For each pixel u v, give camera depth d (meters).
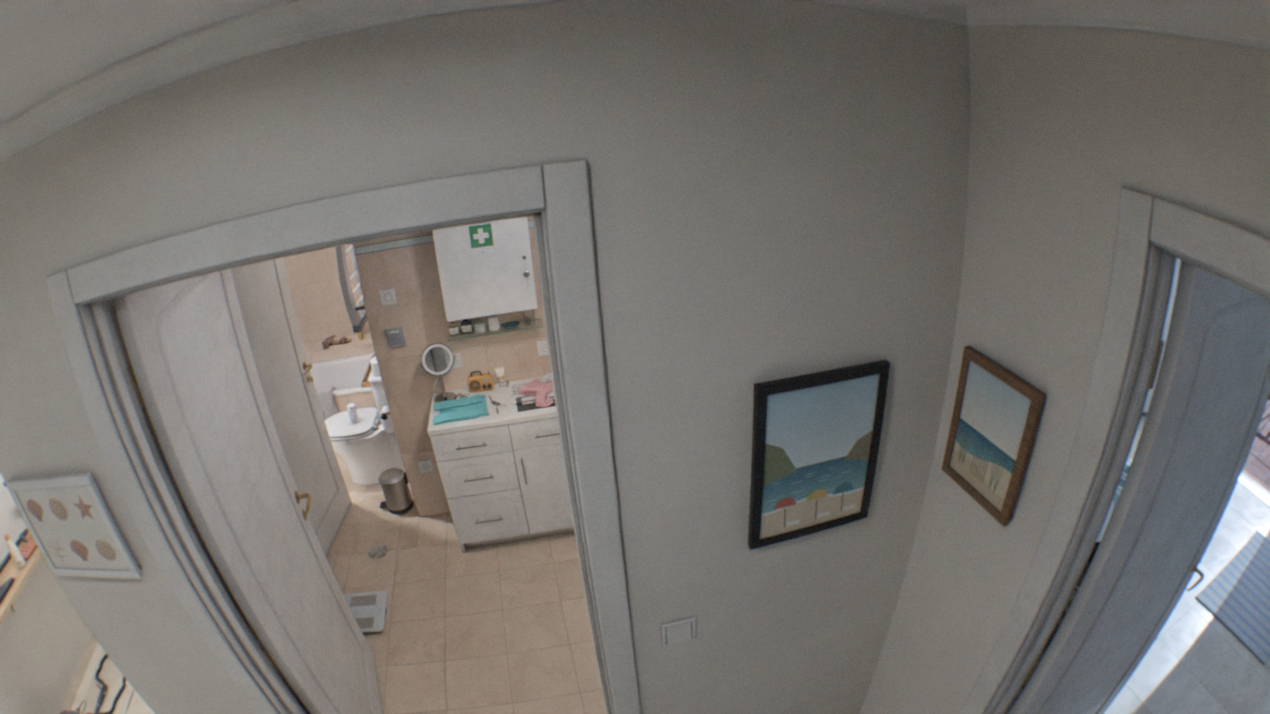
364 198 0.862
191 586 1.033
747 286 1.085
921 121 1.039
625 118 0.926
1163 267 0.696
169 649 1.093
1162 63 0.570
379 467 3.841
